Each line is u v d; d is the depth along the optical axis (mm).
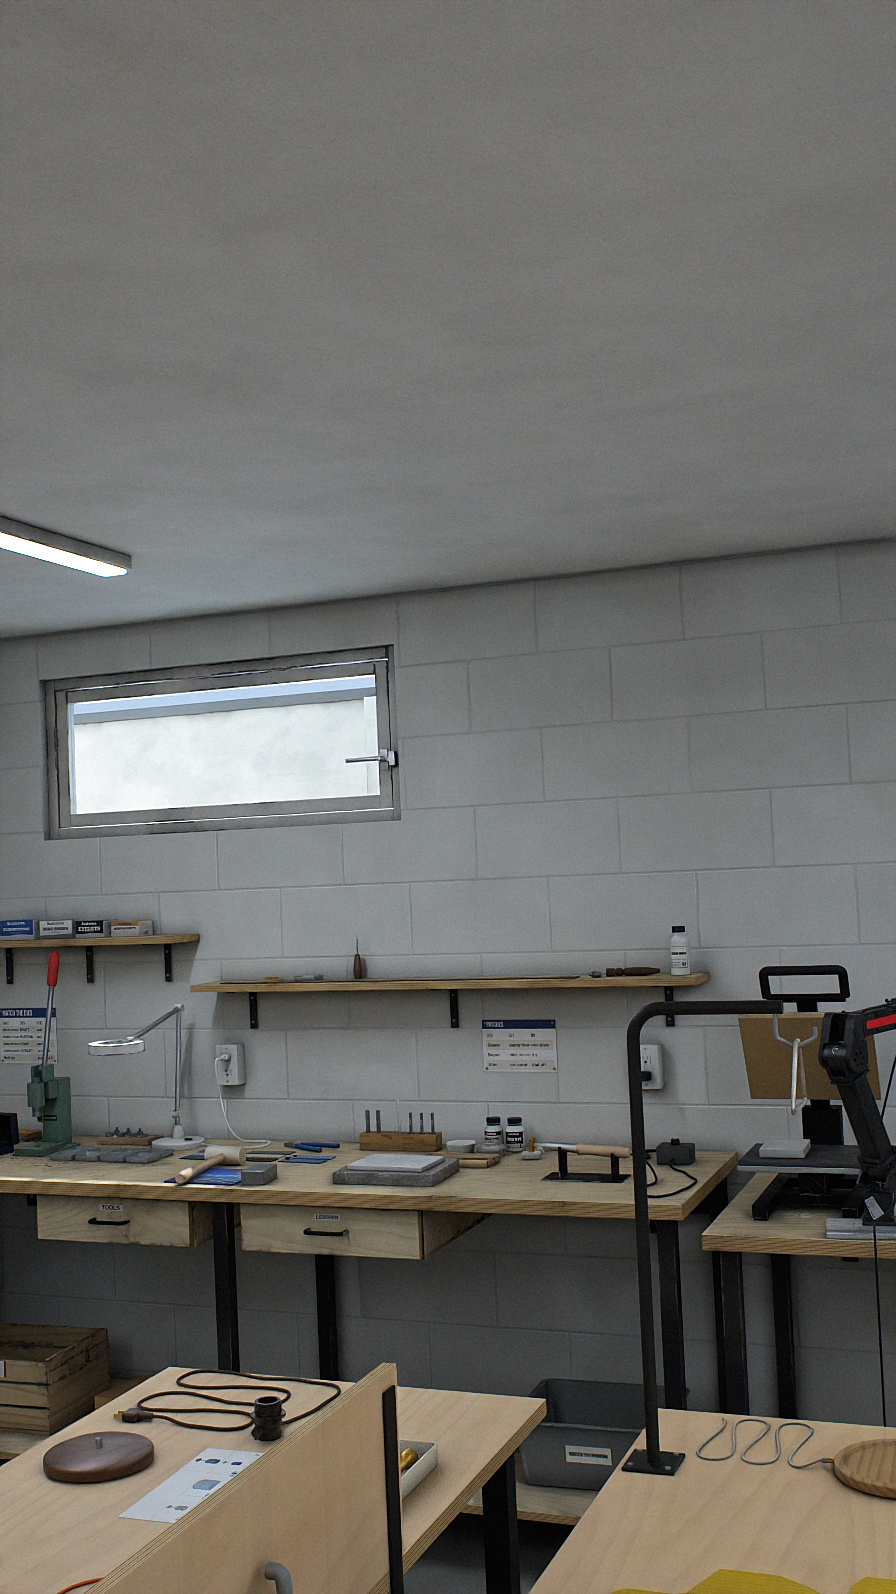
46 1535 1916
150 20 1420
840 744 3969
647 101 1615
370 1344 4388
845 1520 1859
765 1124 4009
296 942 4510
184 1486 2053
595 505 3438
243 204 1820
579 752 4219
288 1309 4484
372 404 2624
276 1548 1539
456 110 1616
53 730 4871
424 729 4385
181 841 4658
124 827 4766
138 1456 2120
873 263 2088
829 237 1993
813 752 3993
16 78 1511
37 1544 1891
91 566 3632
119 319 2175
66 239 1896
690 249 2014
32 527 3389
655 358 2447
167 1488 2049
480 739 4323
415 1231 3679
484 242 1963
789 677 4021
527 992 4252
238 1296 4543
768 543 3940
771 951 4017
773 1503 1918
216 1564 1432
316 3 1405
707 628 4102
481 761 4320
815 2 1438
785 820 4014
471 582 4300
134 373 2409
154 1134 4661
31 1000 4834
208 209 1830
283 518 3432
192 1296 4598
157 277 2029
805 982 3983
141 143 1658
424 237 1939
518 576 4242
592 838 4199
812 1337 3949
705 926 4081
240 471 3019
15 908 4866
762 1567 1745
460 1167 3972
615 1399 3938
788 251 2034
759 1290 4001
